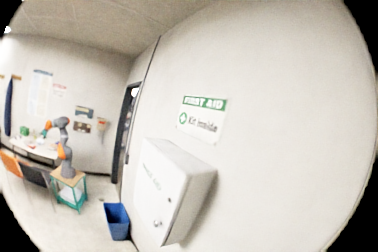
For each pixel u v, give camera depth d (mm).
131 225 998
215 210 365
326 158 142
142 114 1119
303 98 229
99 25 1048
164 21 975
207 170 382
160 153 446
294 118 247
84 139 1934
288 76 271
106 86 2085
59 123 1001
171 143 624
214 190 398
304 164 194
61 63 1396
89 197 1420
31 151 743
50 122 1033
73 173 1100
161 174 414
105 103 2129
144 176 522
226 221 314
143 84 1240
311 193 145
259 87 350
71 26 935
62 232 420
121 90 2285
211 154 452
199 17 720
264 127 318
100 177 2142
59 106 1529
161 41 1210
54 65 1300
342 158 94
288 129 257
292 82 260
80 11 683
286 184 218
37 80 1085
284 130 266
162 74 953
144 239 719
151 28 1126
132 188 1049
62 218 642
